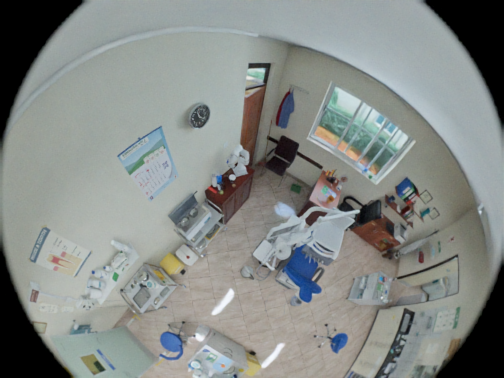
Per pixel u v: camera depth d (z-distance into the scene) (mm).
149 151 959
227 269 2344
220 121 1518
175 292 1944
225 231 2732
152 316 1569
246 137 2378
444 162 972
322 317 1941
